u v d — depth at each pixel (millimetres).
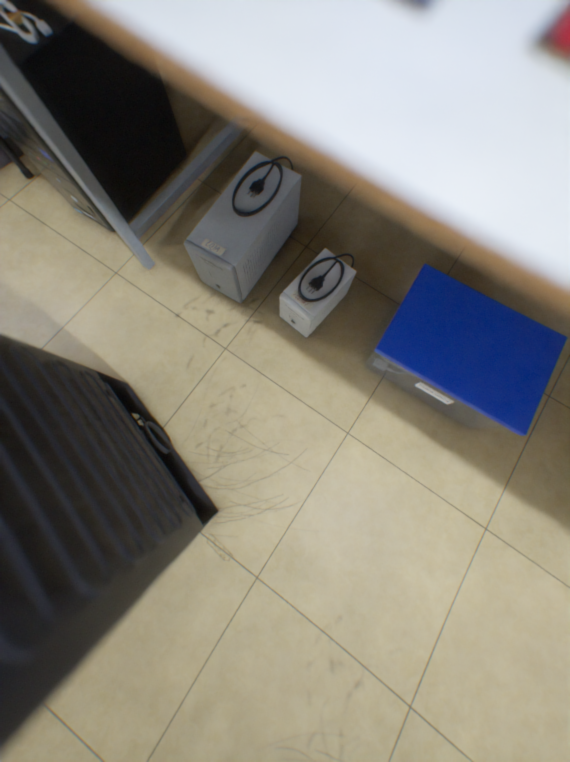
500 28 171
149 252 1007
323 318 951
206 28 164
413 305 782
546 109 158
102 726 713
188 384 904
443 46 167
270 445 869
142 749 705
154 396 892
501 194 145
